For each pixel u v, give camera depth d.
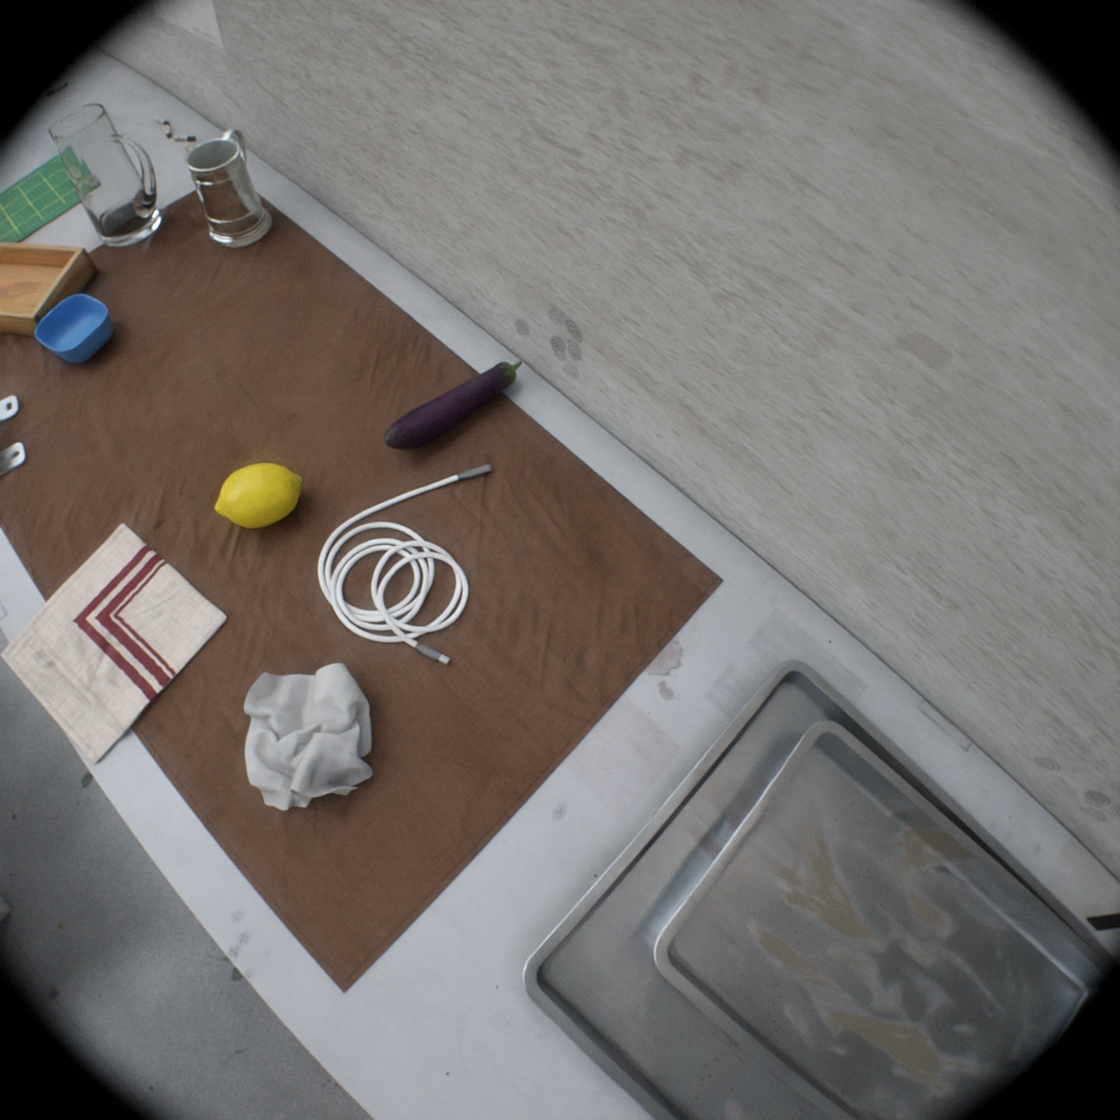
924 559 0.582
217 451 0.769
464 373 0.850
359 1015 0.545
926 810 0.615
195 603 0.680
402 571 0.727
